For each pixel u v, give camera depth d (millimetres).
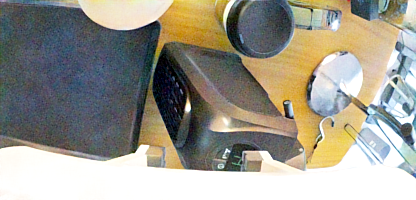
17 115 293
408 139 164
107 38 282
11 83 269
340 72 372
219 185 86
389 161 2146
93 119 329
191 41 313
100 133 342
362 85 420
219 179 91
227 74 266
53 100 300
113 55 294
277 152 200
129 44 293
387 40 385
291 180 91
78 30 268
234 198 78
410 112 1174
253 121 190
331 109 408
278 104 392
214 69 268
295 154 301
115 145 357
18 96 281
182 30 304
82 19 263
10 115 290
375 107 231
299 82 381
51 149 332
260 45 218
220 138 190
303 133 438
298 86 384
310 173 97
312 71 377
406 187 74
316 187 84
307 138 448
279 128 193
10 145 297
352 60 371
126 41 290
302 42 348
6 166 72
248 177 93
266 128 191
